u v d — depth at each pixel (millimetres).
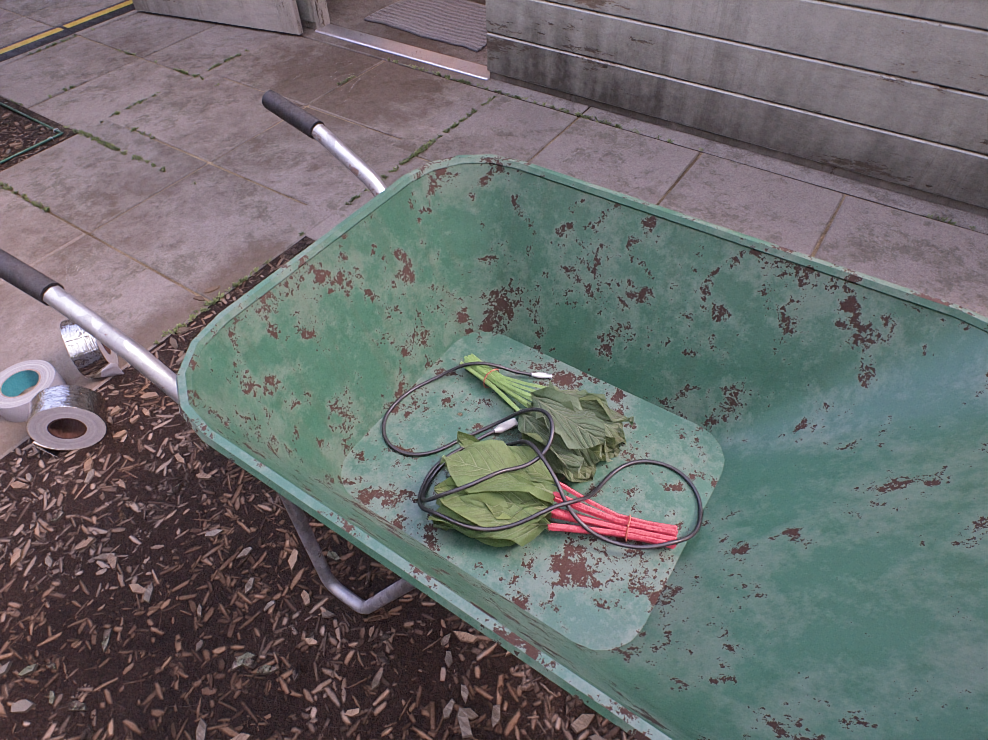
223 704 1009
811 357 813
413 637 1069
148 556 1178
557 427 843
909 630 552
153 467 1305
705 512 831
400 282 939
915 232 1734
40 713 1008
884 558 621
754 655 625
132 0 2894
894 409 749
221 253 1757
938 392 721
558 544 812
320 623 1088
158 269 1721
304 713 998
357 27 2757
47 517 1237
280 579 1142
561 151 2052
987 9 1477
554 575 785
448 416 950
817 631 604
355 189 1944
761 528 750
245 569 1156
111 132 2213
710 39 1860
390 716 991
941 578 571
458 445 916
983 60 1540
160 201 1931
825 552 668
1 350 1535
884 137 1767
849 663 561
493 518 787
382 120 2217
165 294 1652
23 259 1764
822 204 1828
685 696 615
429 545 816
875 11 1602
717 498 839
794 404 838
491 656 1046
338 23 2792
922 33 1573
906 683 520
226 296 1642
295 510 954
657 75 2020
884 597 590
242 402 750
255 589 1131
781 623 634
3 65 2611
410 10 2850
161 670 1045
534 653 484
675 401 934
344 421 899
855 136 1807
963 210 1789
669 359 916
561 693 1006
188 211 1893
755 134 1962
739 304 838
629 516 802
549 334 1010
